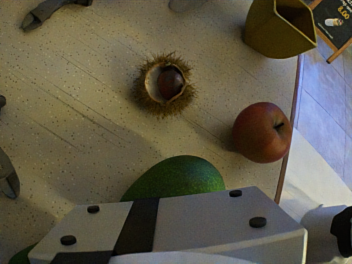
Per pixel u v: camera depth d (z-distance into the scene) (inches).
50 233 4.03
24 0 10.57
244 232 3.56
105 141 10.74
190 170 9.16
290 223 3.56
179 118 12.70
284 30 14.10
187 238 3.62
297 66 18.99
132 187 9.18
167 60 11.75
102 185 10.16
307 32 15.43
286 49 15.43
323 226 21.20
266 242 3.27
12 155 8.81
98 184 10.10
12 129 9.06
